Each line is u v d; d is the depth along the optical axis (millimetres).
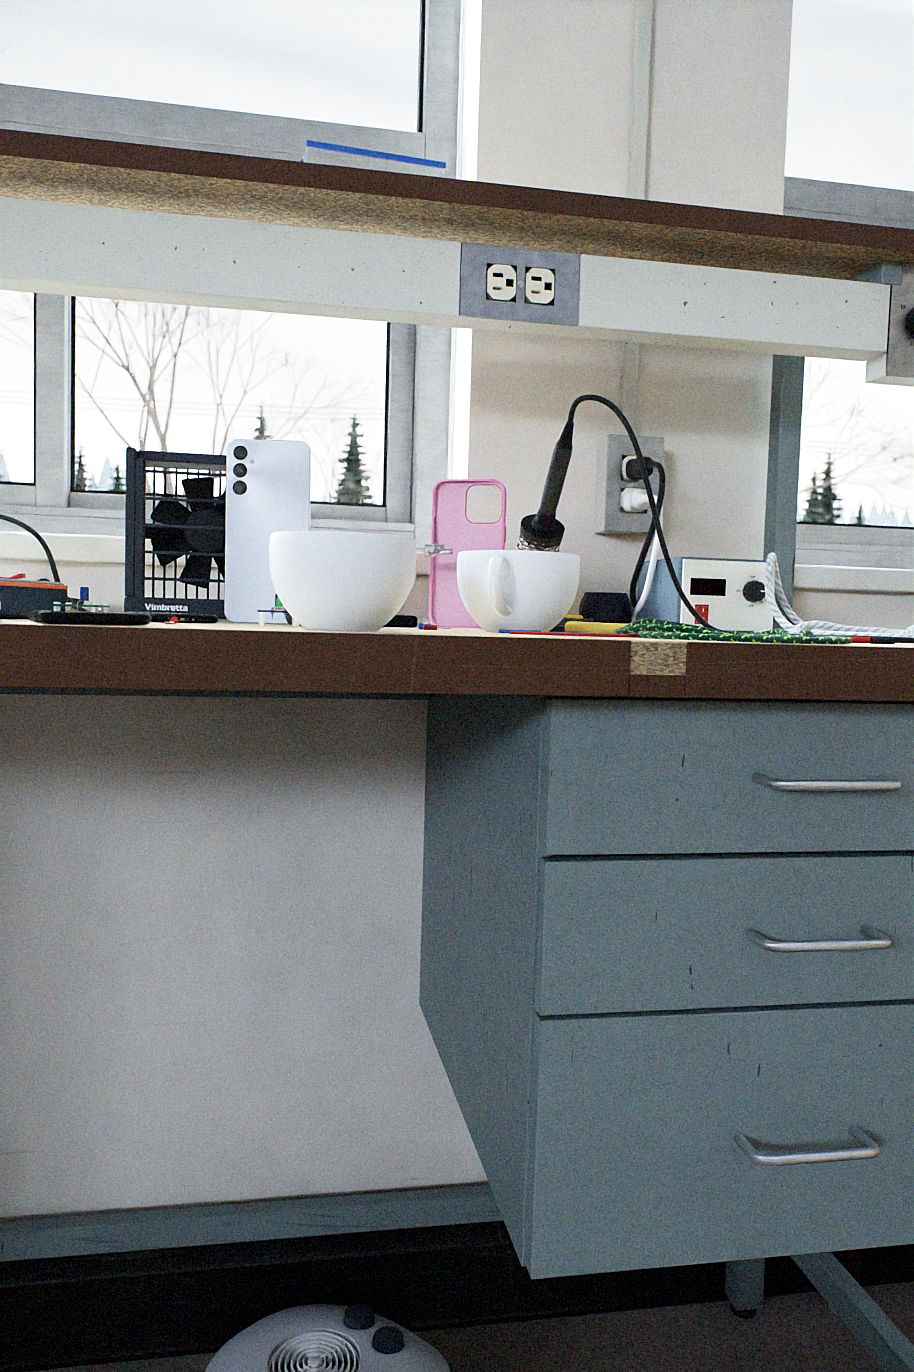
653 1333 1324
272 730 1243
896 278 1082
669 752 752
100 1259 1238
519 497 1278
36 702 1190
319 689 653
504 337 1260
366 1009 1289
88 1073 1231
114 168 910
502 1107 849
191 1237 1216
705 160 1291
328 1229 1246
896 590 1359
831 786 736
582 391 1283
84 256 935
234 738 1235
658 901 758
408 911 1290
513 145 1246
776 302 1060
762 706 763
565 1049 753
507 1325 1331
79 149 899
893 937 797
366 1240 1298
